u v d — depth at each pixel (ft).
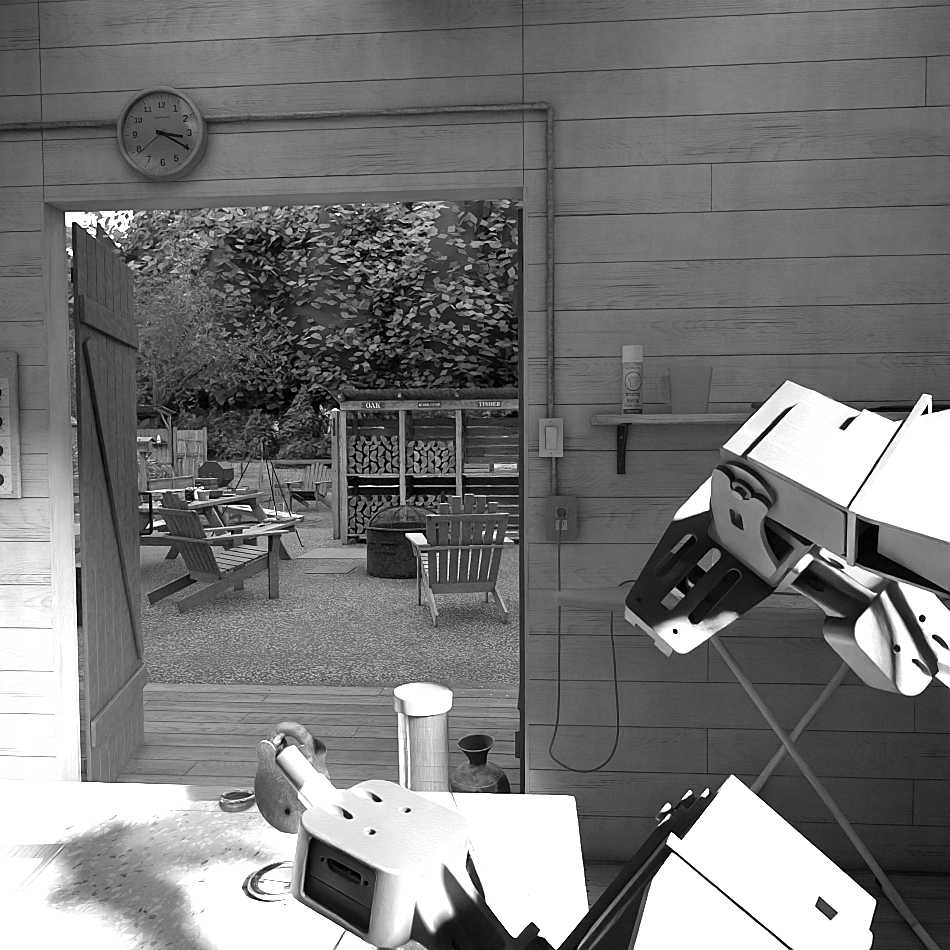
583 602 6.782
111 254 9.963
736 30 7.557
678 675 7.863
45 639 8.367
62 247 8.478
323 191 7.929
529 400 7.862
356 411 35.842
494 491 35.615
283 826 2.536
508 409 35.607
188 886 2.234
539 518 7.903
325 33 7.863
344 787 9.764
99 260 9.452
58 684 8.384
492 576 19.614
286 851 2.424
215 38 7.951
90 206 8.324
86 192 8.123
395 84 7.832
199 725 11.967
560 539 7.458
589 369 7.804
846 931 0.608
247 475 61.777
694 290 7.692
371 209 145.607
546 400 7.849
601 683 7.927
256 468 61.697
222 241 144.190
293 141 7.935
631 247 7.722
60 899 2.174
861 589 1.247
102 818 2.648
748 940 0.536
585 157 7.719
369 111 7.790
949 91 7.431
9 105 8.147
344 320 144.220
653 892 0.533
